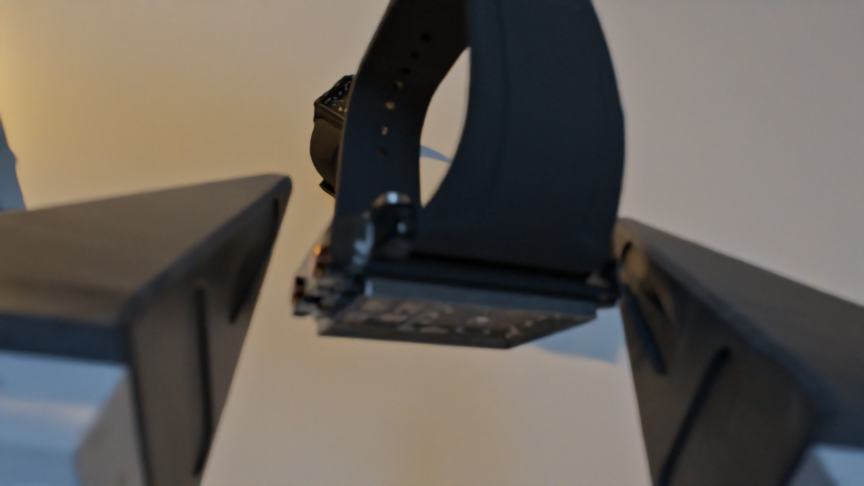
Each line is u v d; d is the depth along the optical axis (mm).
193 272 60
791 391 53
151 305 50
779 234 374
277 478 301
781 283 77
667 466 75
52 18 470
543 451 308
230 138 410
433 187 391
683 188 392
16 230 60
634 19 473
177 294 56
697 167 400
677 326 75
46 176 393
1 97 428
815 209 384
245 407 318
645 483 301
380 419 316
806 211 383
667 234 97
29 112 421
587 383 326
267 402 320
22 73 440
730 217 381
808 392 51
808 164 402
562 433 313
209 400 72
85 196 386
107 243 60
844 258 366
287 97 430
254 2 481
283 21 470
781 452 53
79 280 50
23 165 398
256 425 314
